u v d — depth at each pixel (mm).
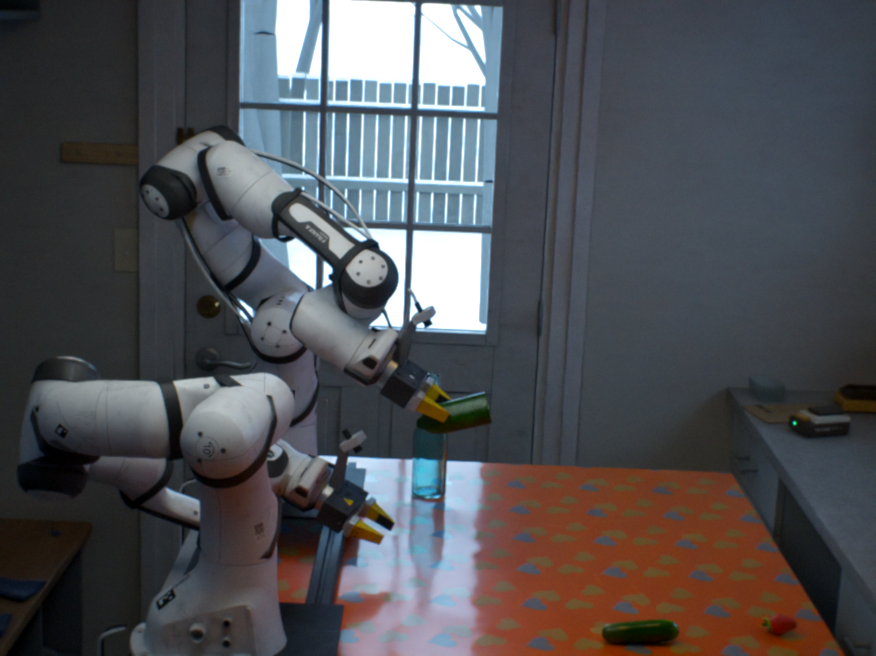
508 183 3639
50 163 3641
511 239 3671
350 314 2435
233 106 3599
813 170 3620
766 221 3650
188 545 2572
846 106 3583
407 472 3017
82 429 2006
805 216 3646
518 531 2703
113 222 3673
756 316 3705
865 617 2540
